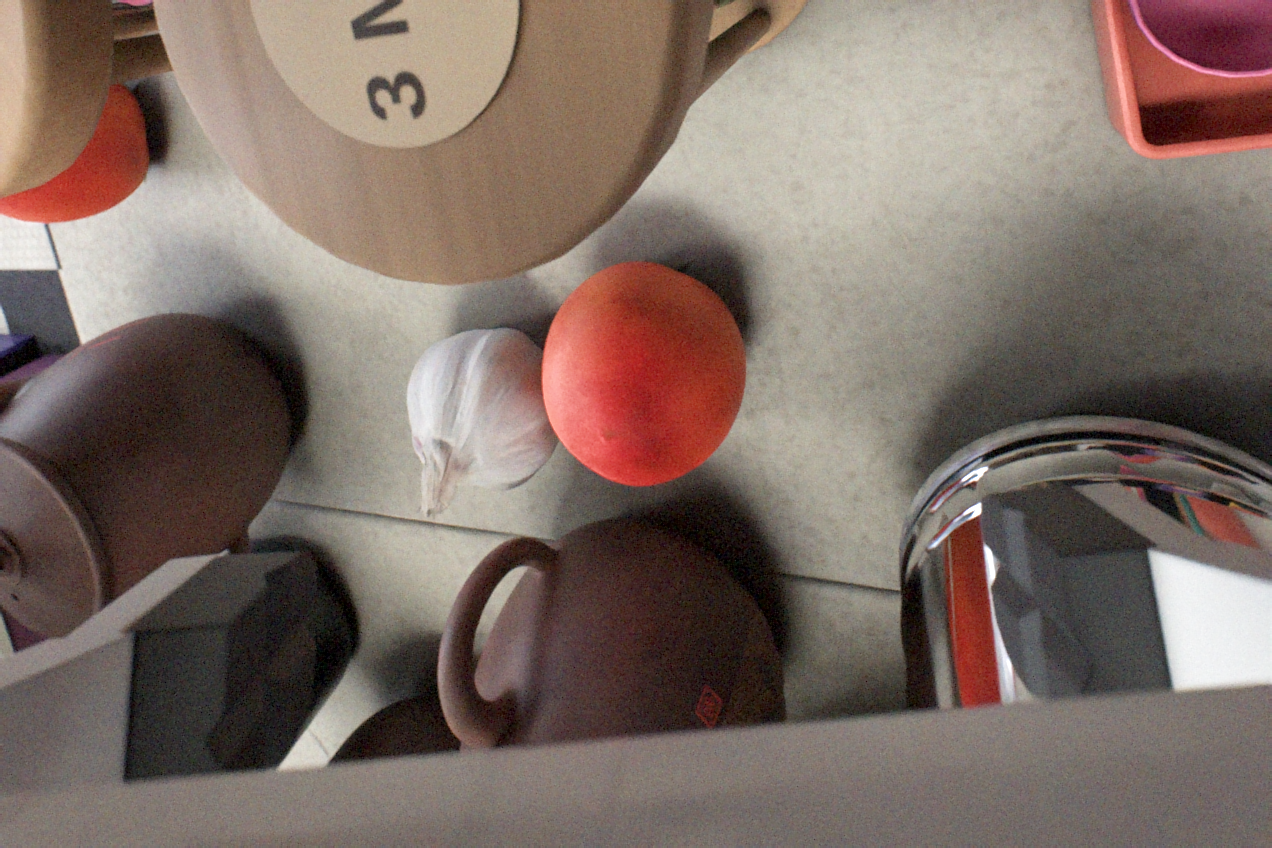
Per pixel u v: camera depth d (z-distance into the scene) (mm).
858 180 193
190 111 271
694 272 215
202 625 64
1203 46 151
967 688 127
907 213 191
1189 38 153
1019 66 175
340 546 292
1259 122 153
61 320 1898
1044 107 175
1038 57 173
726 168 205
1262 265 166
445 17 71
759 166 202
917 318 195
